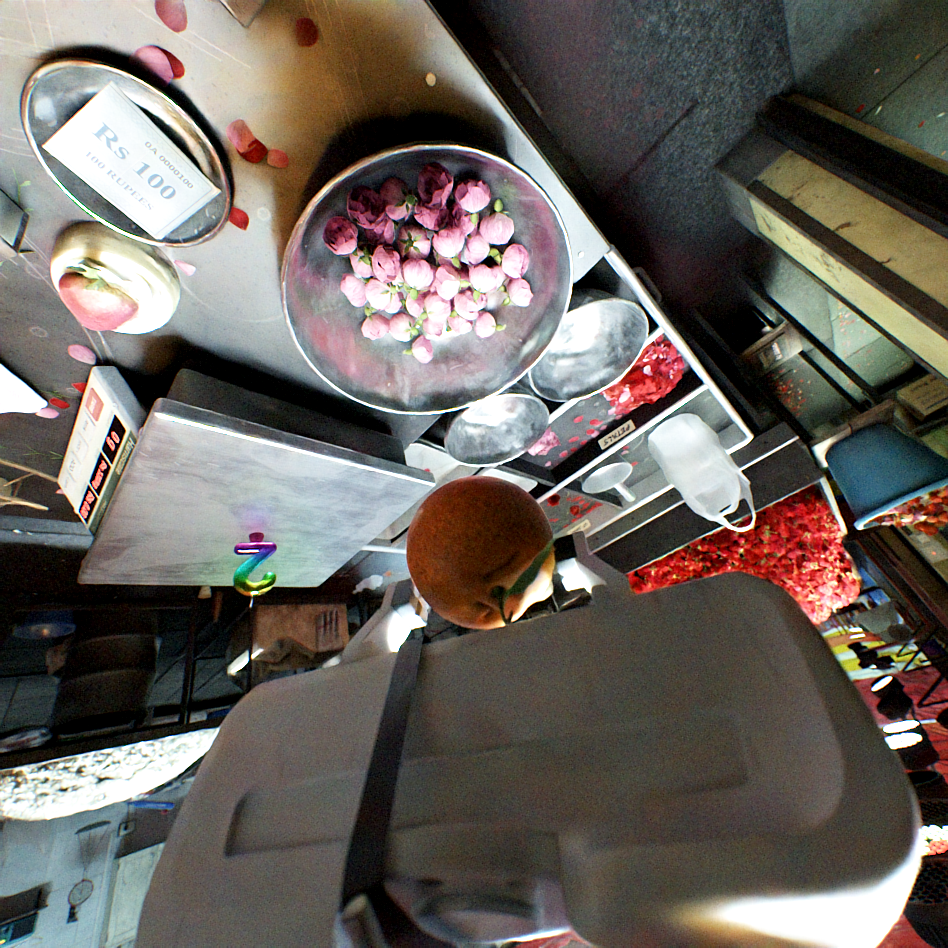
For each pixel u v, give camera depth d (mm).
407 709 117
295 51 270
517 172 292
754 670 98
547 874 81
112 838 4110
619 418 866
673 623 116
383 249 343
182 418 338
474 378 486
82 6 233
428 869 80
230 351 431
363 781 114
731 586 118
